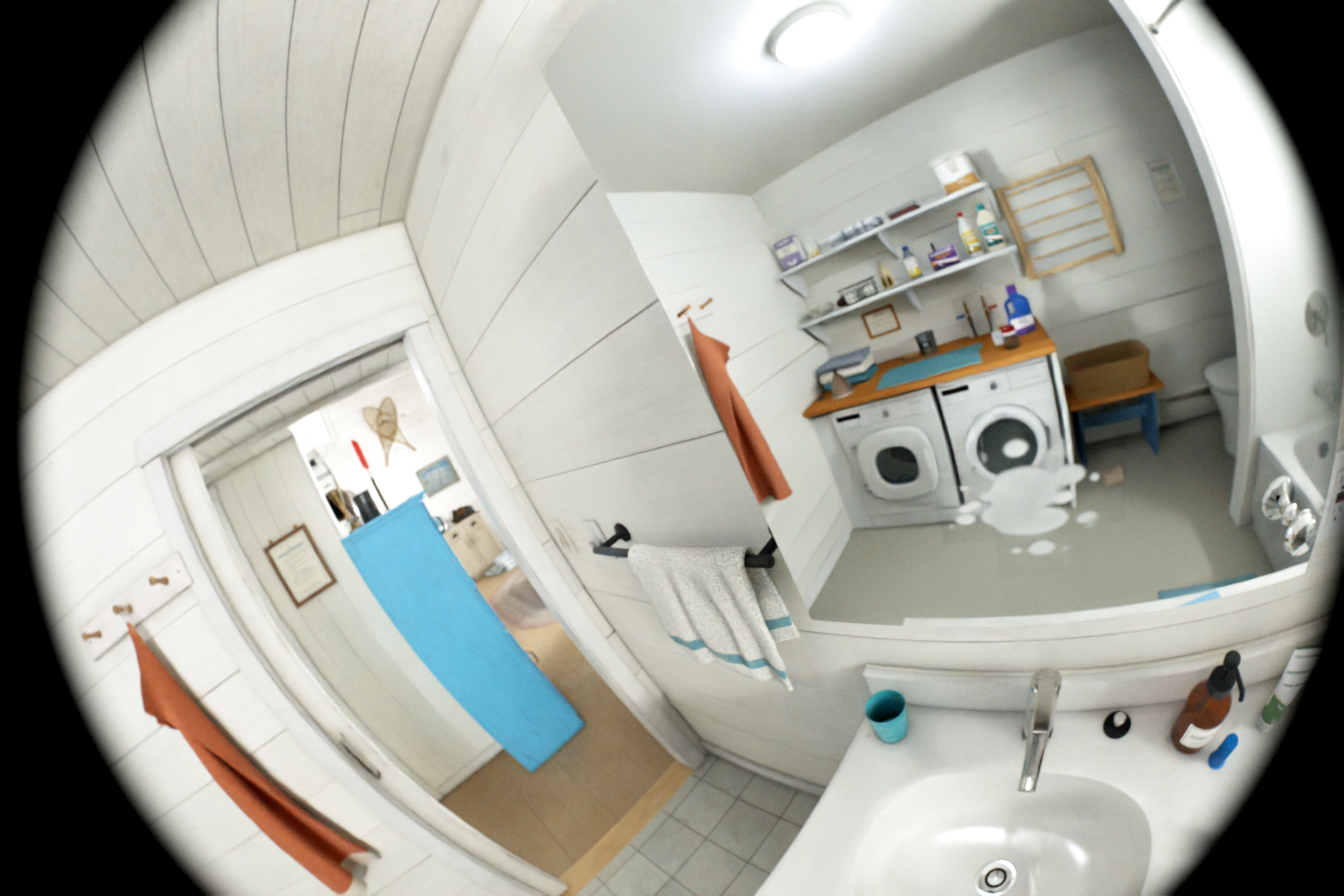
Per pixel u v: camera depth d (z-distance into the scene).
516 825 1.182
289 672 0.580
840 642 0.589
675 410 0.589
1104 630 0.281
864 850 0.326
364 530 1.350
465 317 0.927
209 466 0.903
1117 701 0.257
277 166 0.454
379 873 0.454
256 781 0.327
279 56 0.238
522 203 0.597
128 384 0.339
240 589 0.547
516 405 0.935
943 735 0.426
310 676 0.626
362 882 0.360
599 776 1.414
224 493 1.093
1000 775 0.317
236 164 0.353
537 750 1.588
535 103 0.477
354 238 0.878
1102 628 0.283
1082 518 0.176
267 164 0.426
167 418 0.434
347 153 0.587
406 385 5.443
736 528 0.620
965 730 0.411
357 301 0.882
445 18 0.413
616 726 1.724
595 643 1.182
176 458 0.467
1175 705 0.181
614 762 1.480
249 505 1.188
